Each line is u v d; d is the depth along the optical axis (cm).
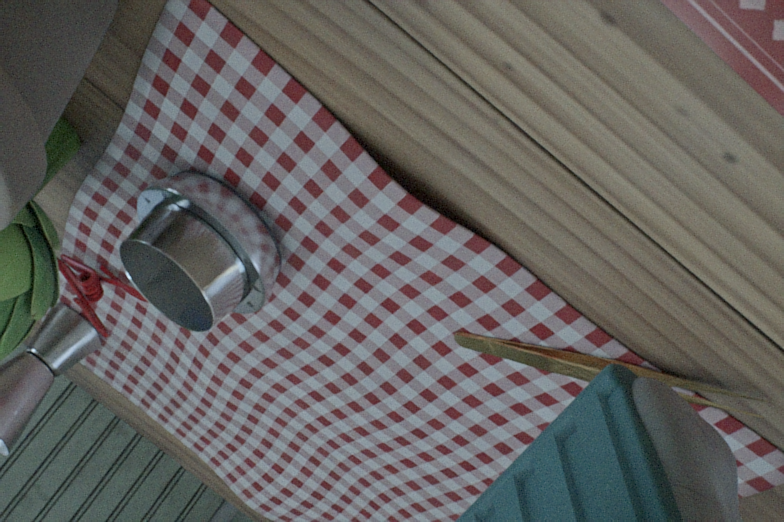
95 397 84.7
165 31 46.6
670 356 45.2
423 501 67.2
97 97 53.5
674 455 9.3
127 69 50.4
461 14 37.7
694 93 35.1
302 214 51.2
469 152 42.5
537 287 46.2
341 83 43.5
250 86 46.3
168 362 71.7
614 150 38.6
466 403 55.9
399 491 68.0
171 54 47.6
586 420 9.9
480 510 10.7
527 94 38.8
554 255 44.4
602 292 44.5
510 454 57.5
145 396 78.5
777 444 45.8
